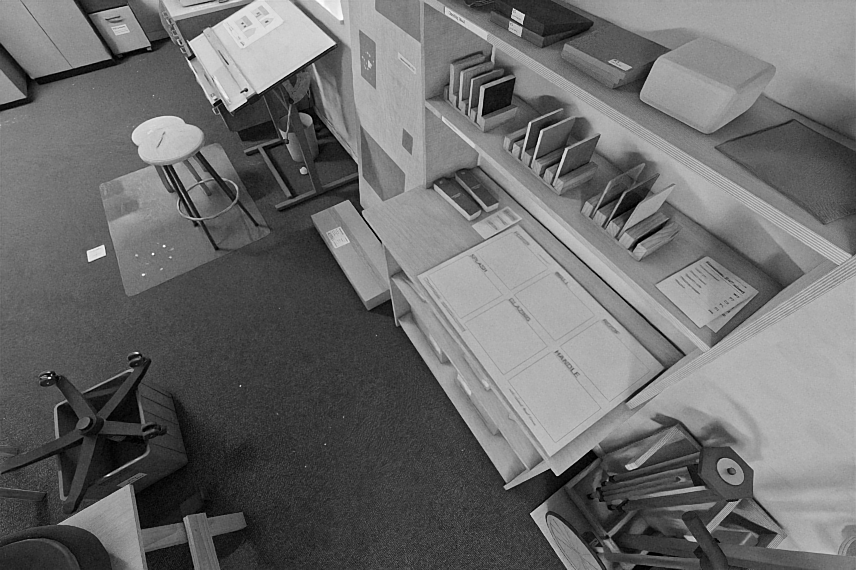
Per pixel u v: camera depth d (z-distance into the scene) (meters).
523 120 1.015
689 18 0.655
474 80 0.932
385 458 1.682
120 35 3.627
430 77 1.032
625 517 1.487
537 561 1.467
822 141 0.536
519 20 0.718
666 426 1.201
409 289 1.607
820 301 0.681
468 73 0.959
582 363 0.972
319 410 1.803
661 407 1.181
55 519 1.559
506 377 0.953
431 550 1.491
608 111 0.600
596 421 0.899
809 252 0.661
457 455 1.686
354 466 1.664
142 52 3.863
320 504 1.583
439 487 1.615
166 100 3.346
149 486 1.626
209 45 2.208
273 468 1.663
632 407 0.902
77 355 1.974
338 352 1.971
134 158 2.891
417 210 1.299
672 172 0.807
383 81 1.658
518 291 1.098
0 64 3.122
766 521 0.984
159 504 1.588
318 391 1.855
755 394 0.879
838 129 0.559
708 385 0.984
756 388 0.870
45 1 3.140
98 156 2.910
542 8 0.741
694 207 0.801
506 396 0.926
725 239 0.776
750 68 0.520
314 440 1.727
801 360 0.756
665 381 0.767
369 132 1.994
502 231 1.242
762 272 0.726
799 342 0.743
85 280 2.246
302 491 1.611
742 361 0.869
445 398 1.830
